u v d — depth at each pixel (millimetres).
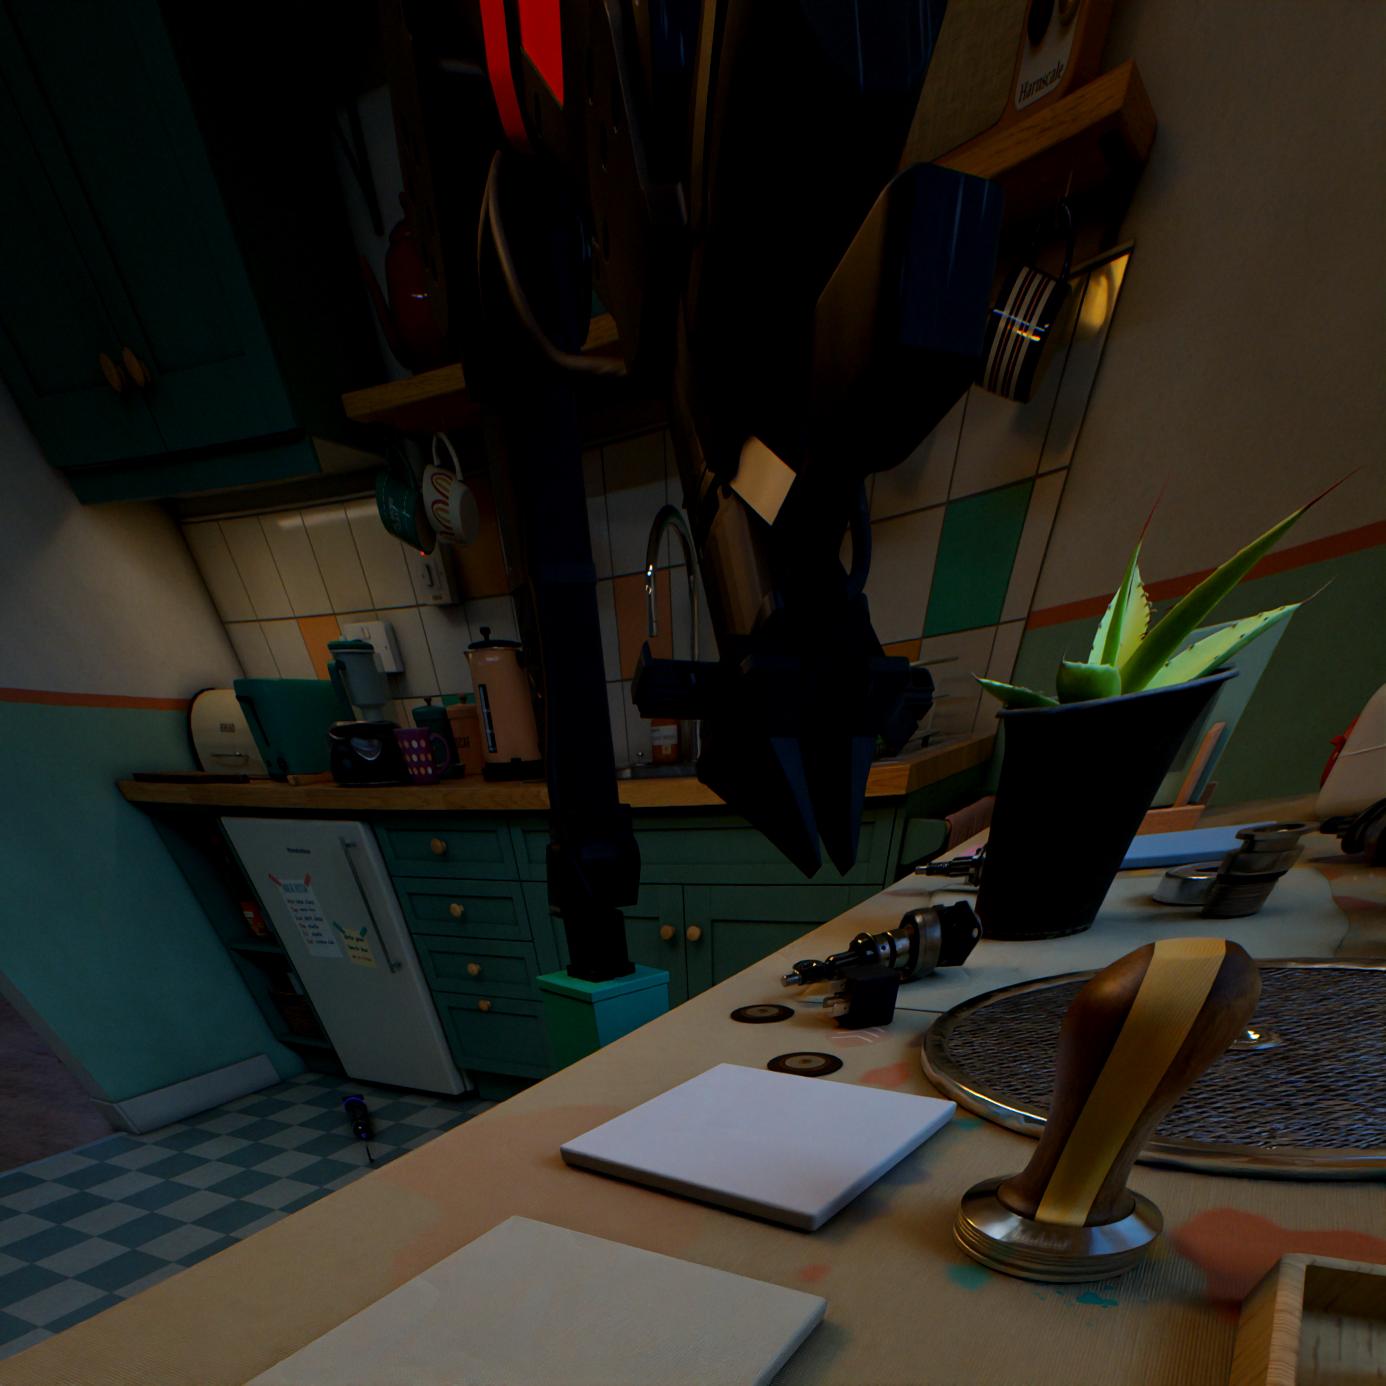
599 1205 265
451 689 2088
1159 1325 194
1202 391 1344
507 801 1664
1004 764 460
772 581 338
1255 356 1315
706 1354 183
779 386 320
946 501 1496
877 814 1401
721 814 1517
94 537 2049
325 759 2095
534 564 514
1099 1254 201
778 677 334
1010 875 481
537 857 1767
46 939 2137
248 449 1741
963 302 277
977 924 423
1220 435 1356
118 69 1521
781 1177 253
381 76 1572
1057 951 476
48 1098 2767
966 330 280
